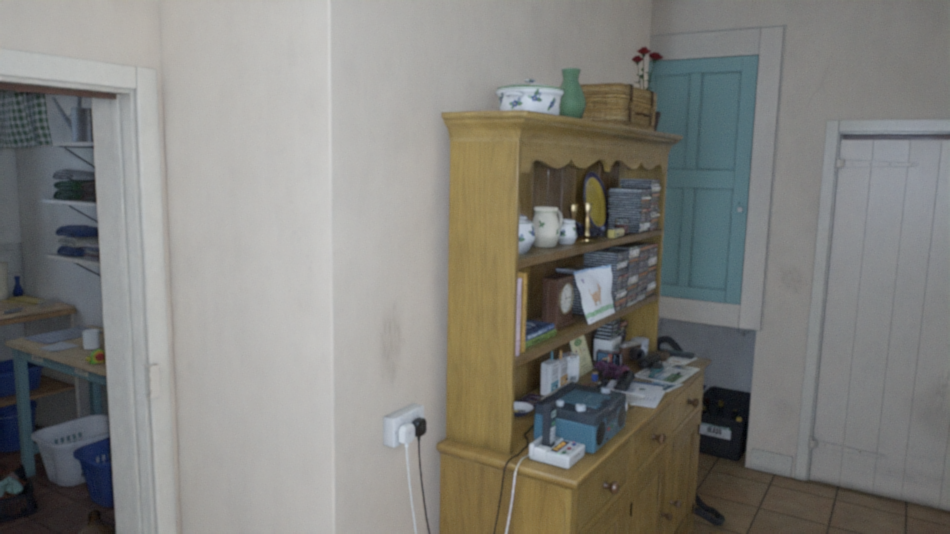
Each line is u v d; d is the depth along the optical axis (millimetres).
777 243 4114
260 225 1910
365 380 1947
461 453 2158
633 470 2472
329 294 1803
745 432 4467
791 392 4165
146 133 2022
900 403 3870
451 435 2236
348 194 1818
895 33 3691
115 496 2268
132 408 2141
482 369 2146
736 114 4145
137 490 2179
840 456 4062
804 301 4072
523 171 2035
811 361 4071
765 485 4096
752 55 4052
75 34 1843
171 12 2008
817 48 3891
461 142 2094
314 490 1915
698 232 4338
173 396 2200
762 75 4033
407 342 2097
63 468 3858
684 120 4307
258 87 1855
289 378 1917
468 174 2094
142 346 2094
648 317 3323
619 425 2305
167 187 2106
